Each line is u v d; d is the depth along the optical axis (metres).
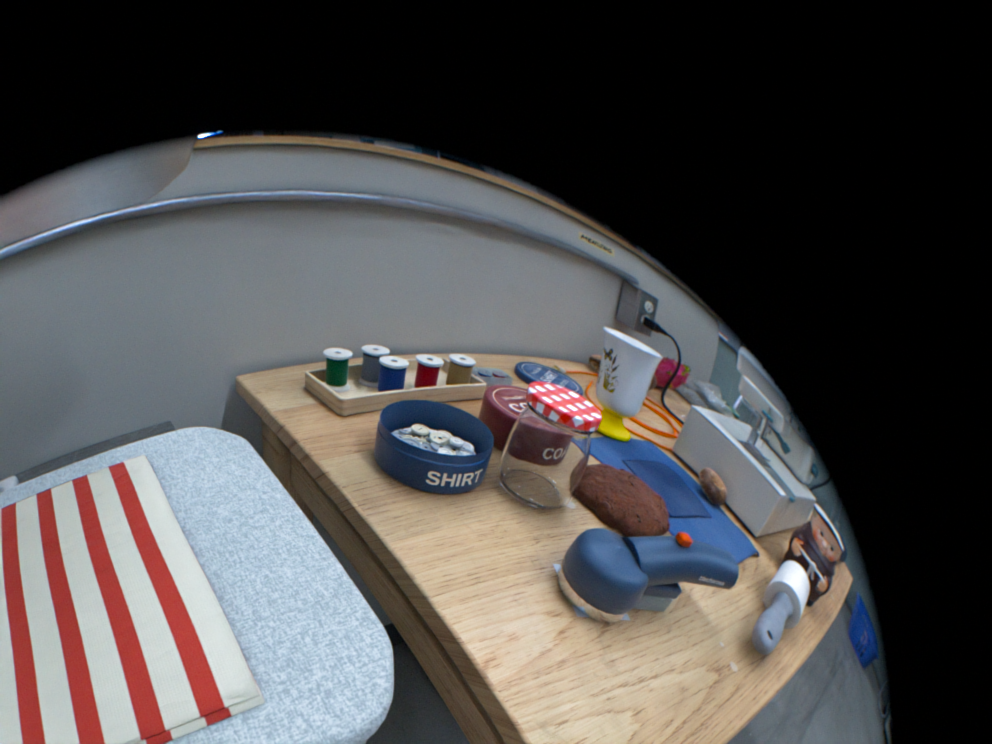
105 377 0.435
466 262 0.401
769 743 1.078
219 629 0.201
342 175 0.259
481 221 0.318
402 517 0.358
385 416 0.380
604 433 0.440
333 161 0.232
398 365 0.403
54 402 0.435
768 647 0.271
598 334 0.529
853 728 1.084
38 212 0.121
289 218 0.318
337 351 0.419
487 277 0.426
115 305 0.362
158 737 0.183
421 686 1.175
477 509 0.365
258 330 0.449
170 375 0.465
